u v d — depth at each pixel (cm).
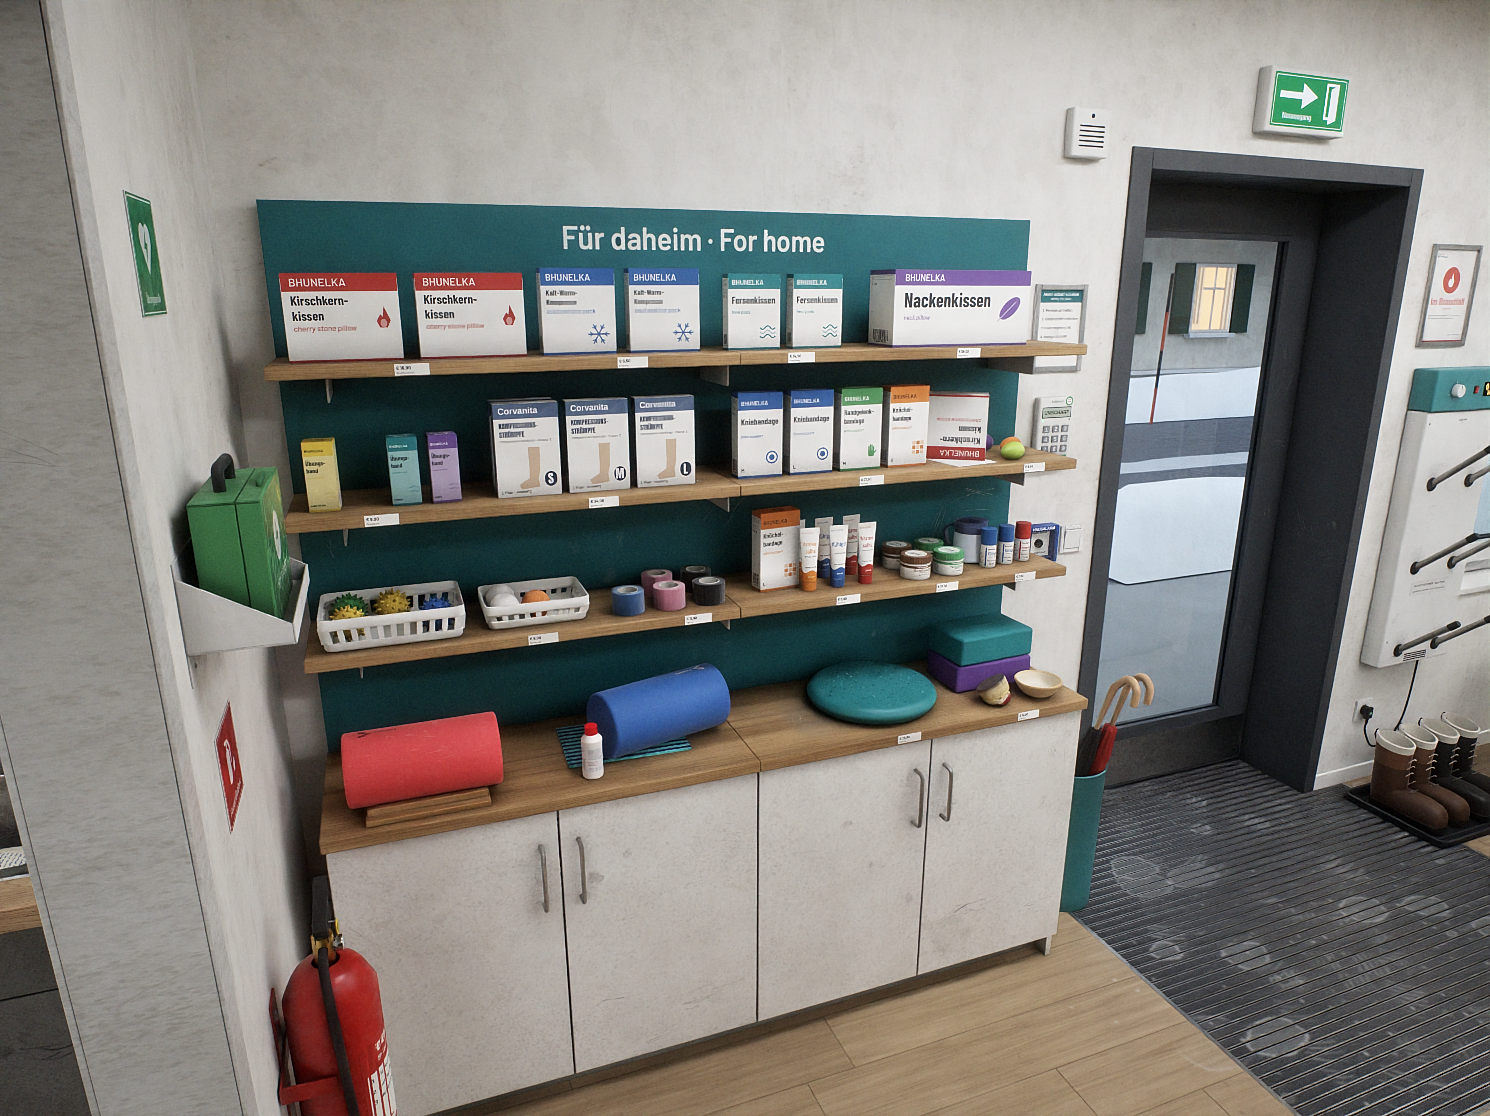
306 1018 148.5
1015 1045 232.7
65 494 96.6
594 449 195.4
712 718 216.9
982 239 238.2
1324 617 333.0
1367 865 304.5
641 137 205.4
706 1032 224.9
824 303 207.5
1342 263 313.3
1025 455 239.3
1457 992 248.2
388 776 182.6
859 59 218.3
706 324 218.2
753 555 222.2
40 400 93.7
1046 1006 245.4
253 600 124.2
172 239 138.7
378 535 204.0
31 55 86.5
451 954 195.2
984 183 238.0
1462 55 285.3
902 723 227.0
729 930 219.5
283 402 190.6
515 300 182.5
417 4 183.8
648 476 201.1
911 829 231.6
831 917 229.7
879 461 221.0
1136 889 293.3
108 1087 114.0
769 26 209.1
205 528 119.9
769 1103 216.2
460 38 188.0
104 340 94.7
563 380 209.7
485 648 192.5
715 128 210.6
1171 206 294.9
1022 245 242.8
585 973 208.3
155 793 107.3
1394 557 325.0
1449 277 307.3
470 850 190.8
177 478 126.5
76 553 98.3
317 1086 150.1
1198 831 324.5
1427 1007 243.3
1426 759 332.1
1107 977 255.7
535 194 200.7
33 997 150.4
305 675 209.0
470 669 219.0
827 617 250.4
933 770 229.3
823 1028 238.5
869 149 224.8
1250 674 364.4
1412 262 299.8
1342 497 322.1
